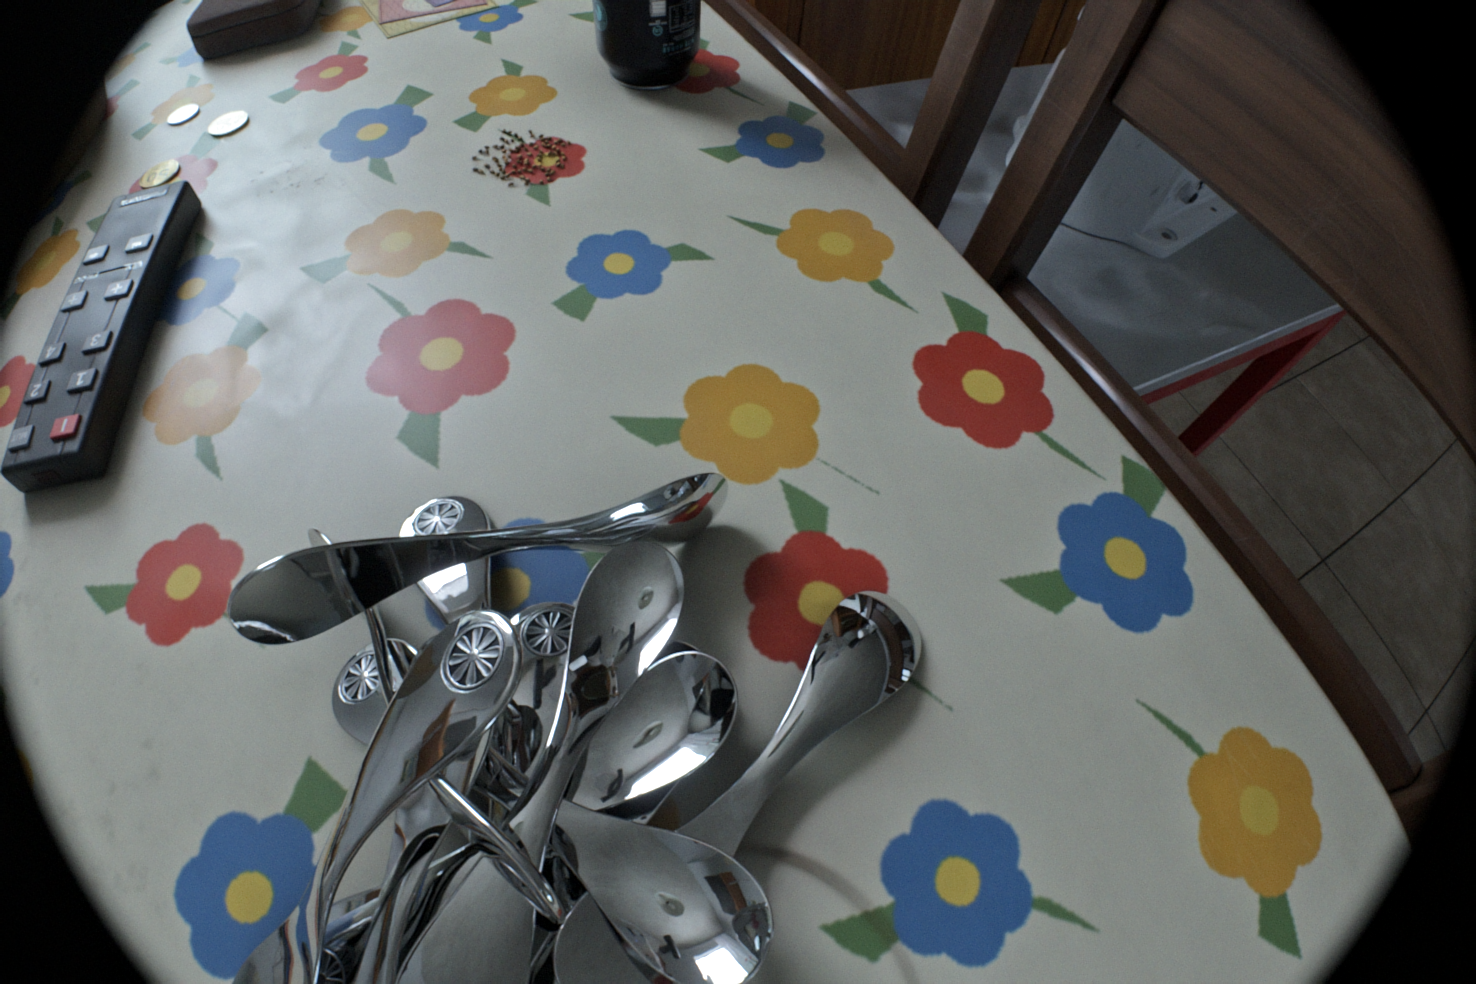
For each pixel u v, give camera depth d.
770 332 0.265
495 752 0.160
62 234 0.284
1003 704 0.195
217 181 0.302
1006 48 0.315
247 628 0.147
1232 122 0.225
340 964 0.145
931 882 0.170
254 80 0.354
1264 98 0.210
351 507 0.216
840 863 0.172
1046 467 0.240
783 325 0.267
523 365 0.250
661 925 0.145
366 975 0.134
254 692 0.184
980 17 0.303
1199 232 0.493
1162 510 0.233
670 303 0.270
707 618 0.204
